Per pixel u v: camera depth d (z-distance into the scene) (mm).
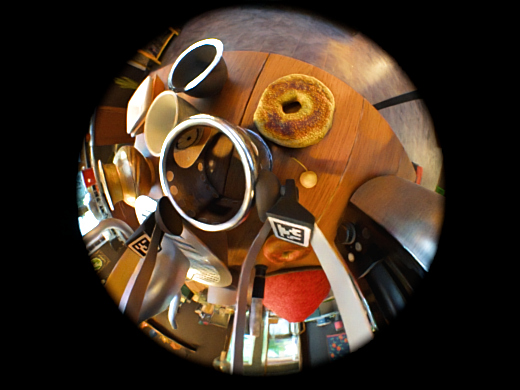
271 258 173
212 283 144
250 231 182
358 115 92
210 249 102
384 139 92
